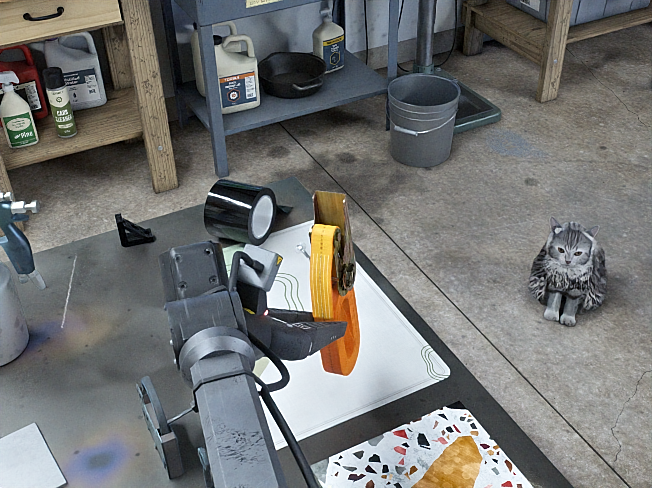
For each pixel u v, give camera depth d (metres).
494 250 2.635
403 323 1.133
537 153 3.106
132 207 2.879
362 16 3.532
